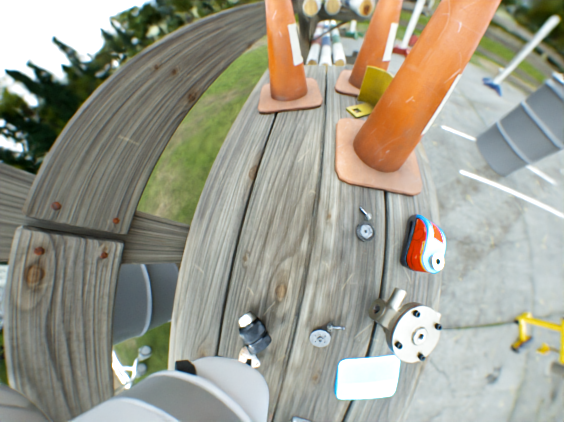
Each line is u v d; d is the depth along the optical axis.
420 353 0.086
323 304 0.190
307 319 0.187
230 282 0.223
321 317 0.184
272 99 0.329
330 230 0.219
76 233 0.094
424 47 0.059
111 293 0.128
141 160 0.164
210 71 0.234
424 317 0.097
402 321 0.102
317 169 0.254
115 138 0.116
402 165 0.213
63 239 0.071
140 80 0.115
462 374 0.340
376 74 0.207
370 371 0.138
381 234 0.202
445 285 0.571
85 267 0.096
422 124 0.120
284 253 0.222
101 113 0.087
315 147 0.269
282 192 0.252
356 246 0.205
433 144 0.841
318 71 0.372
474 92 0.939
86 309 0.088
